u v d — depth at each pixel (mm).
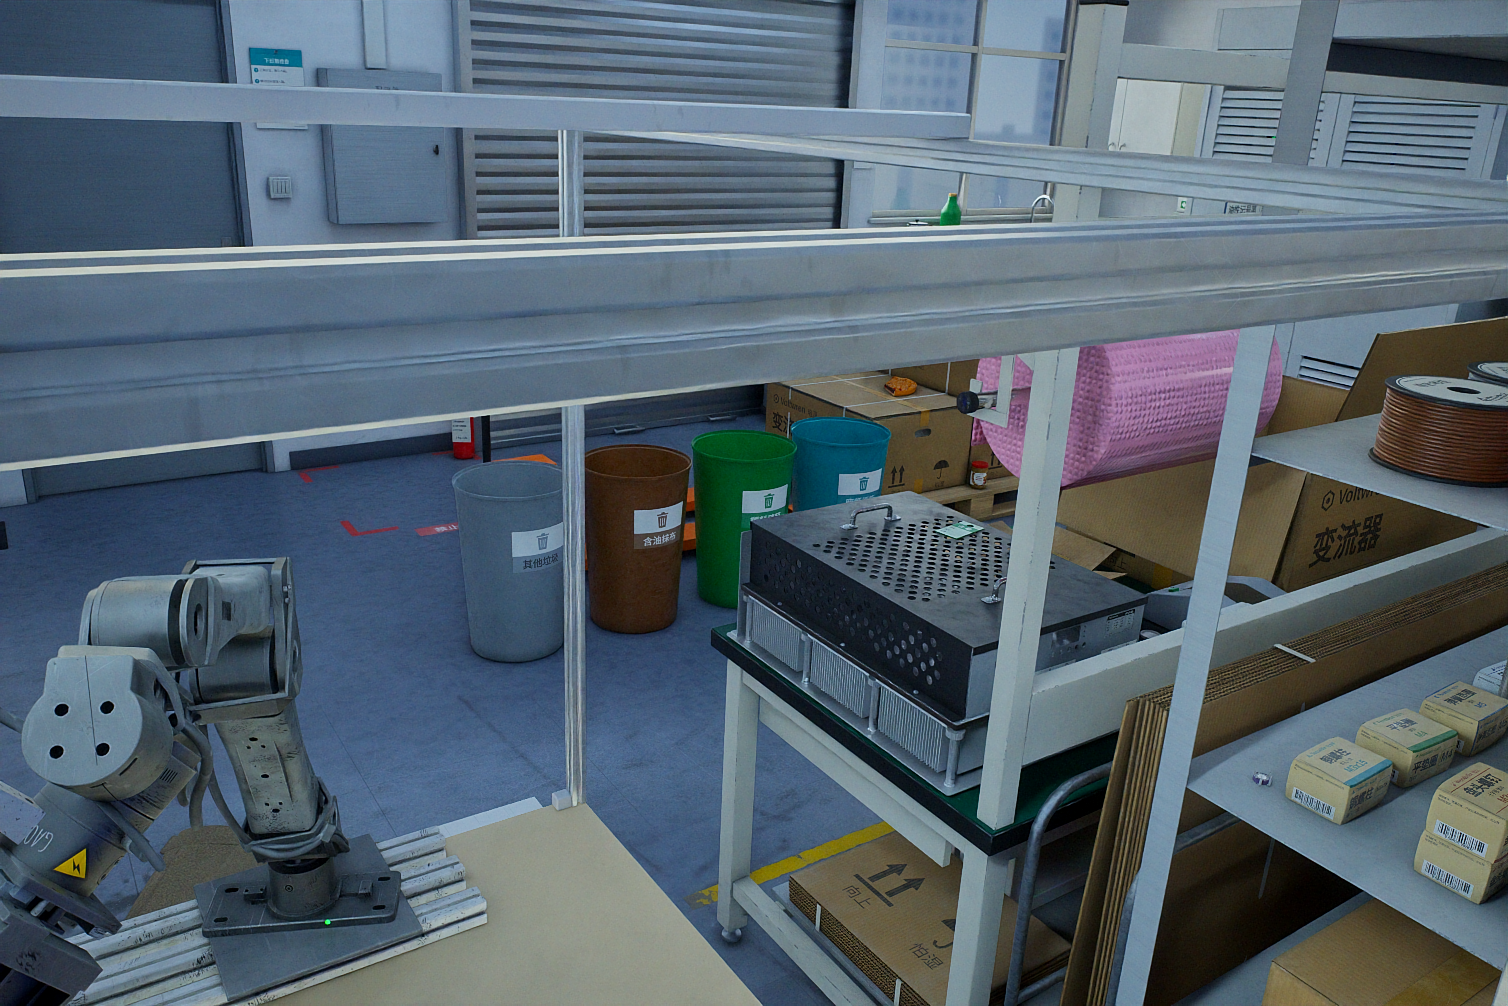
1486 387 1250
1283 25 5762
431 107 558
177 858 2698
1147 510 2562
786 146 885
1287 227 232
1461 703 1538
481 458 5743
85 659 634
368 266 135
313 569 4360
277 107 521
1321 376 5879
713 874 2753
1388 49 1234
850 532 2175
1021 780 1851
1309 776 1372
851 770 2116
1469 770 1274
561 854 1378
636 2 5681
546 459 4428
